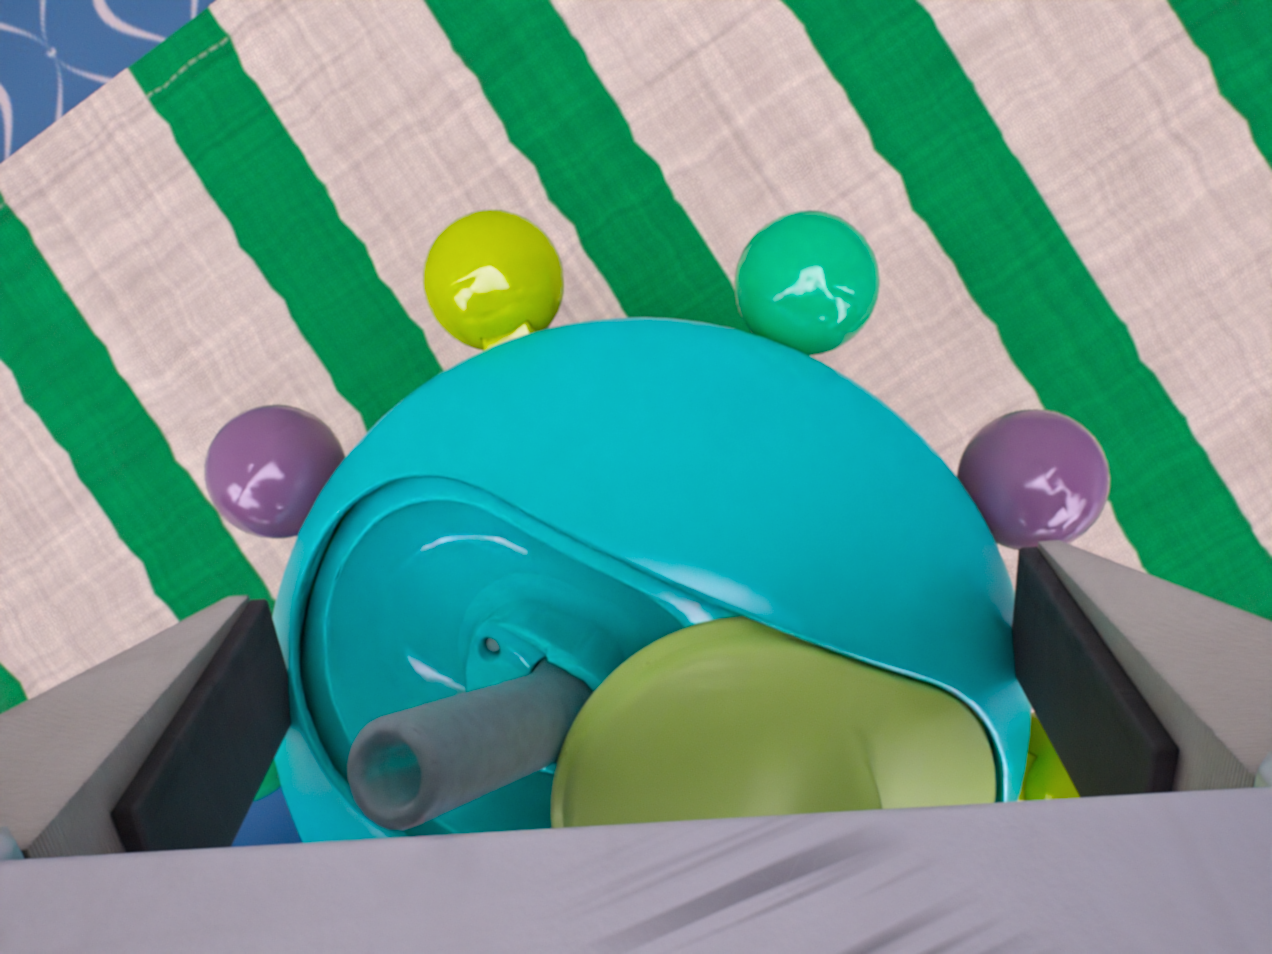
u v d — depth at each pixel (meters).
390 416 0.112
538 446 0.100
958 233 0.240
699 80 0.241
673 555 0.094
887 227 0.241
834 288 0.107
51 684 0.267
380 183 0.250
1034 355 0.241
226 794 0.094
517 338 0.111
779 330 0.110
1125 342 0.239
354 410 0.256
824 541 0.097
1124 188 0.236
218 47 0.249
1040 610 0.098
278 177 0.251
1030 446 0.108
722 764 0.092
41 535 0.266
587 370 0.104
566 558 0.117
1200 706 0.074
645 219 0.244
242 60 0.249
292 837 0.165
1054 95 0.235
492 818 0.106
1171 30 0.231
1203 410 0.239
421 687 0.120
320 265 0.253
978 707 0.102
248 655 0.101
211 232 0.254
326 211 0.251
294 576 0.112
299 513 0.117
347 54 0.247
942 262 0.241
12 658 0.267
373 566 0.117
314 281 0.253
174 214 0.255
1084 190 0.236
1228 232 0.235
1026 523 0.109
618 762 0.092
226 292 0.256
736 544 0.095
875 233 0.241
